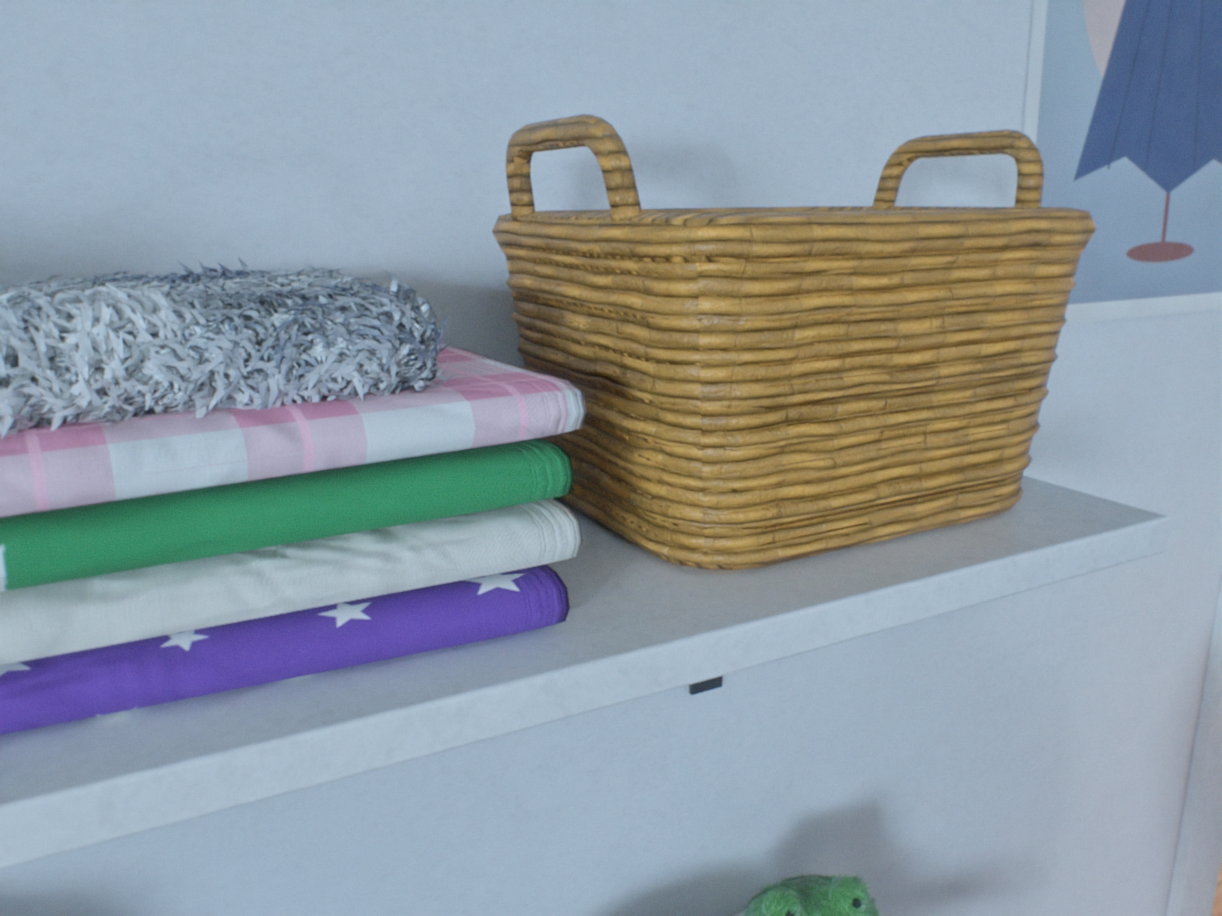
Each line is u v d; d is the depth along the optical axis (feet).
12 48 1.326
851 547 1.375
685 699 2.139
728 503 1.239
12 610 0.870
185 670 0.942
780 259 1.129
